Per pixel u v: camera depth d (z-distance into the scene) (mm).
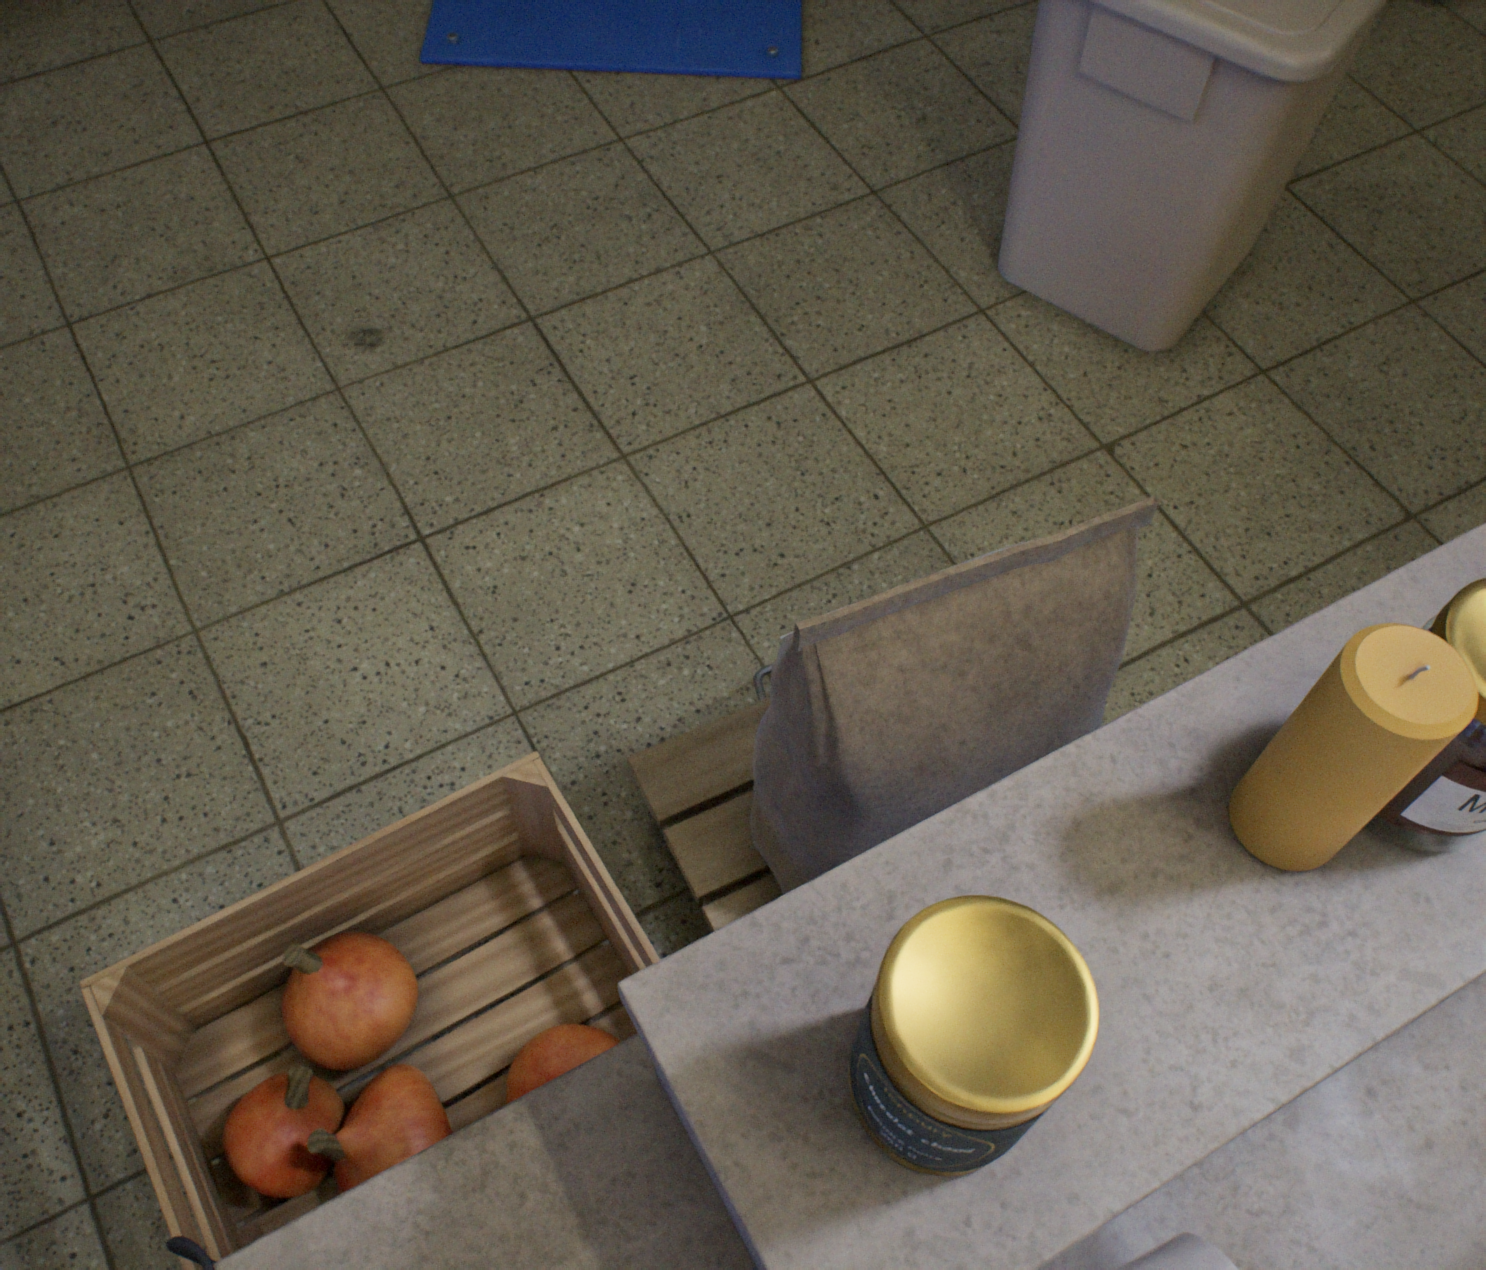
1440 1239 644
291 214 2101
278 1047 1323
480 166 2170
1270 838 576
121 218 2087
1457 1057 690
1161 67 1625
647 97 2272
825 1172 521
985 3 2435
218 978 1280
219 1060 1316
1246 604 1756
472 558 1766
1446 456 1897
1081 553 1088
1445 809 559
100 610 1710
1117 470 1870
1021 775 613
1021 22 2408
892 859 590
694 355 1965
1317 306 2048
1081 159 1811
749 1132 528
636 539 1788
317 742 1619
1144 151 1740
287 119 2220
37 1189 1348
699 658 1693
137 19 2350
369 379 1925
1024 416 1918
